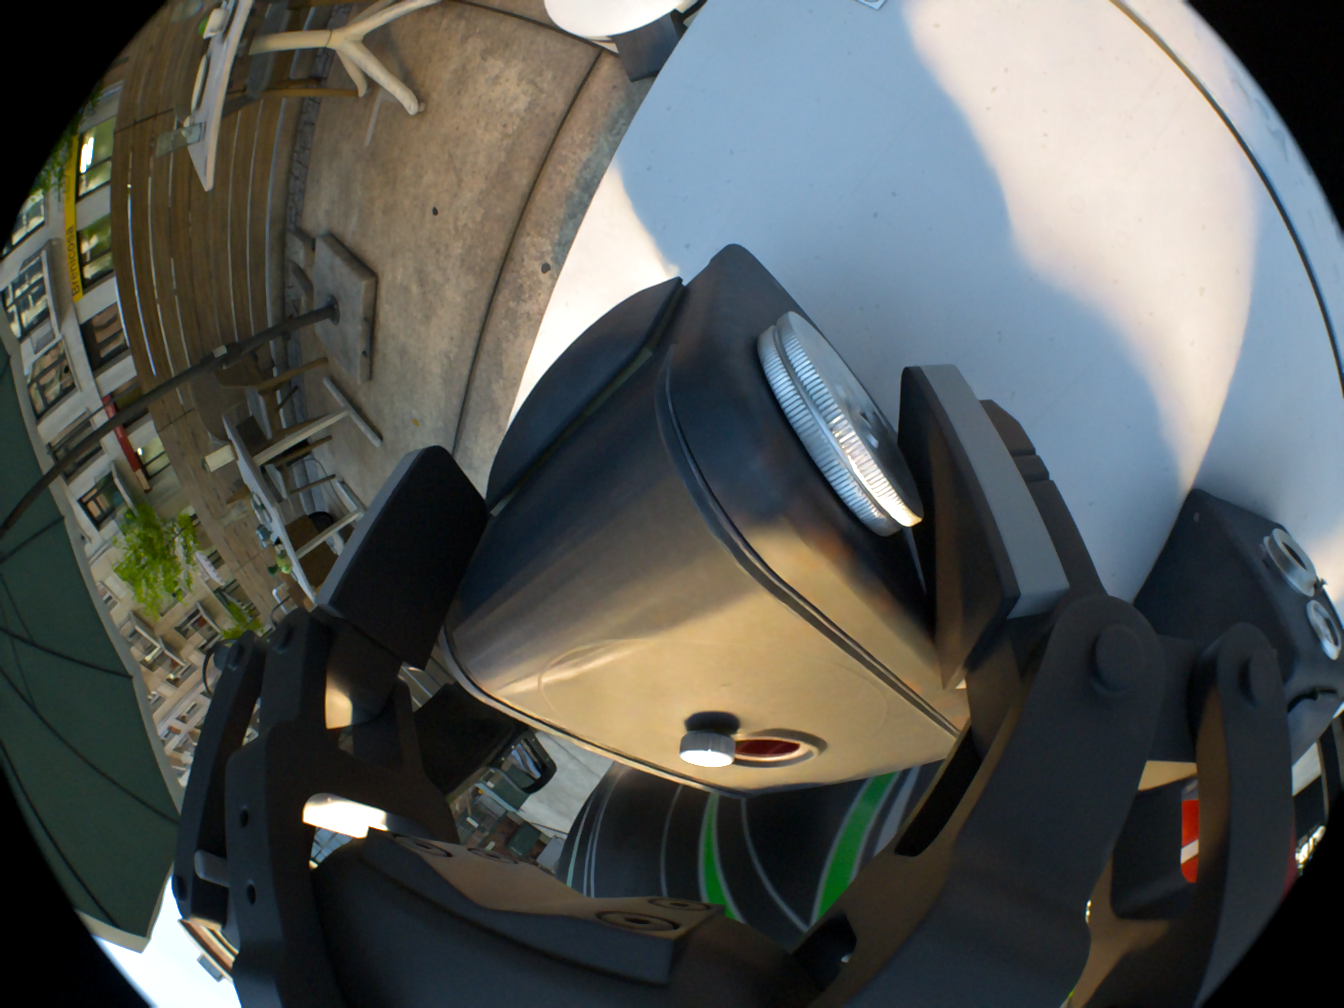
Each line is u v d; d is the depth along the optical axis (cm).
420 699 262.8
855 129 10.9
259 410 171.2
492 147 86.7
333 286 138.3
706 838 13.8
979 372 13.6
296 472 297.5
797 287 15.3
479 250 107.5
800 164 12.5
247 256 140.3
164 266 89.0
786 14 8.7
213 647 168.2
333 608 5.1
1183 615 9.1
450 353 135.8
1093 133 6.1
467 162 91.9
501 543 6.7
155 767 75.9
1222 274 5.2
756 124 12.2
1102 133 5.9
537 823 886.1
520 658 6.6
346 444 224.0
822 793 14.6
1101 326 10.0
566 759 333.1
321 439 227.6
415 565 6.8
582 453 5.6
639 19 29.0
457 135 87.6
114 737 57.3
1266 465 6.4
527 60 67.9
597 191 16.4
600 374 6.4
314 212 132.6
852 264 13.9
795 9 8.4
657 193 15.5
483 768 146.6
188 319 125.2
